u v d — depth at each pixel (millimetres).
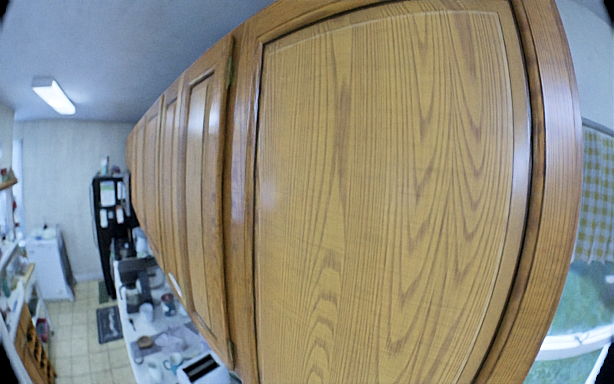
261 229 296
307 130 240
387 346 180
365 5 195
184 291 570
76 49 480
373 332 191
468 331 129
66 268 1519
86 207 2142
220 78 369
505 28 102
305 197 244
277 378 293
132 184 1642
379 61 183
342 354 214
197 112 441
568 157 69
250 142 312
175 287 644
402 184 175
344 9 210
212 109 387
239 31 366
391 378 173
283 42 272
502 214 118
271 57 278
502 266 117
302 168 246
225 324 404
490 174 125
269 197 283
